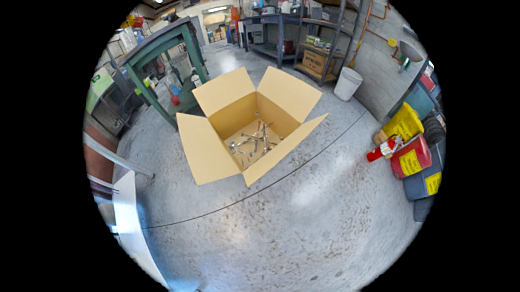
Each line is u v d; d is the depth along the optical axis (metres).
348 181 0.610
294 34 1.420
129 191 0.309
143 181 0.574
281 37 1.037
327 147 0.771
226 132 0.772
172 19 0.238
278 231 0.480
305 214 0.529
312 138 0.819
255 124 0.896
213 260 0.329
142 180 0.576
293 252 0.387
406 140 0.469
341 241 0.370
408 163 0.361
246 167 0.682
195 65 0.576
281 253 0.390
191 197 0.578
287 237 0.454
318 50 0.921
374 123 0.906
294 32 1.385
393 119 0.635
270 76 0.590
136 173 0.439
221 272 0.272
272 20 0.911
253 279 0.258
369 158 0.656
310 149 0.769
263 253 0.394
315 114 0.959
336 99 1.101
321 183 0.629
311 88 0.454
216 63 1.845
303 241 0.427
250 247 0.419
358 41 0.632
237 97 0.627
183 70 1.040
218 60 1.959
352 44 0.733
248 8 1.744
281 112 0.604
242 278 0.258
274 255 0.384
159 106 0.608
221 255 0.365
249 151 0.767
